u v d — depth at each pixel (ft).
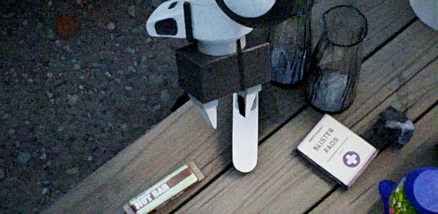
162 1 7.719
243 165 4.197
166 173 4.256
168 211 4.172
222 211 4.169
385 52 4.545
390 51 4.547
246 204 4.183
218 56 3.447
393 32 4.598
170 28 3.435
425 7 4.556
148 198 4.144
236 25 3.361
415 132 4.343
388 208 4.013
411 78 4.476
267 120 4.377
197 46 3.552
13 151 7.117
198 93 3.472
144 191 4.164
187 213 4.166
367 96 4.433
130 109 7.279
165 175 4.251
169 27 3.434
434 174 3.810
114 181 4.240
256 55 3.519
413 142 4.319
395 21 4.626
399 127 4.147
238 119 4.249
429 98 4.425
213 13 3.317
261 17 2.943
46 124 7.221
